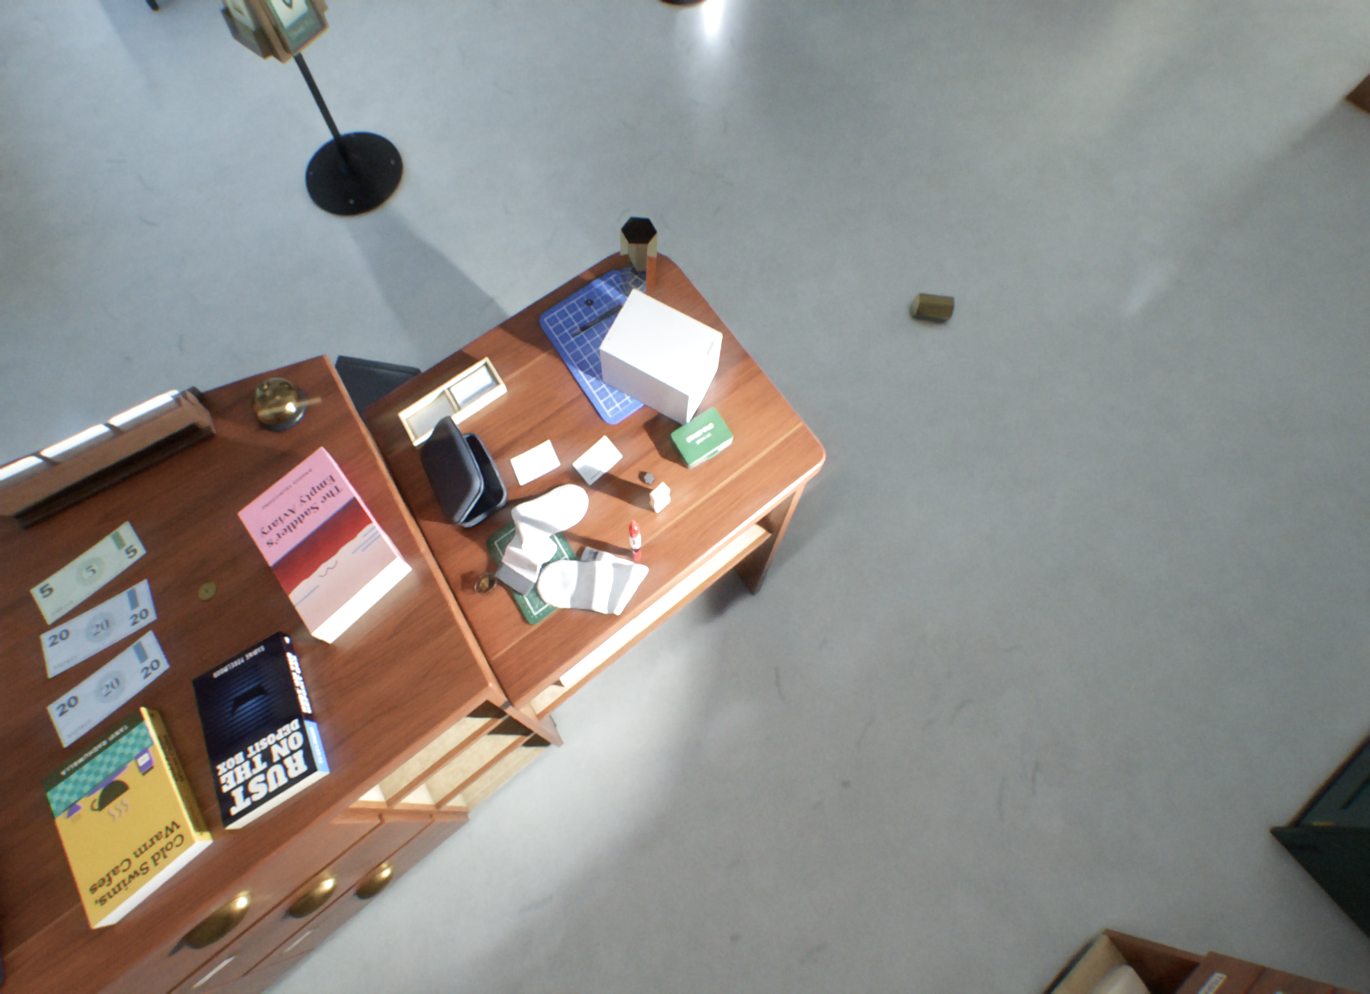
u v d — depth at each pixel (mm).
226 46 2753
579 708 1771
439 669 885
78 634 906
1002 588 1884
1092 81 2647
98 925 757
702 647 1829
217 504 976
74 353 2200
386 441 1196
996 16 2800
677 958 1559
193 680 852
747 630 1845
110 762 816
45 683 883
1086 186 2446
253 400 995
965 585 1888
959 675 1795
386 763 842
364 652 894
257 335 2225
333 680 880
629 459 1179
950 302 2171
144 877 770
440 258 2341
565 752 1731
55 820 822
